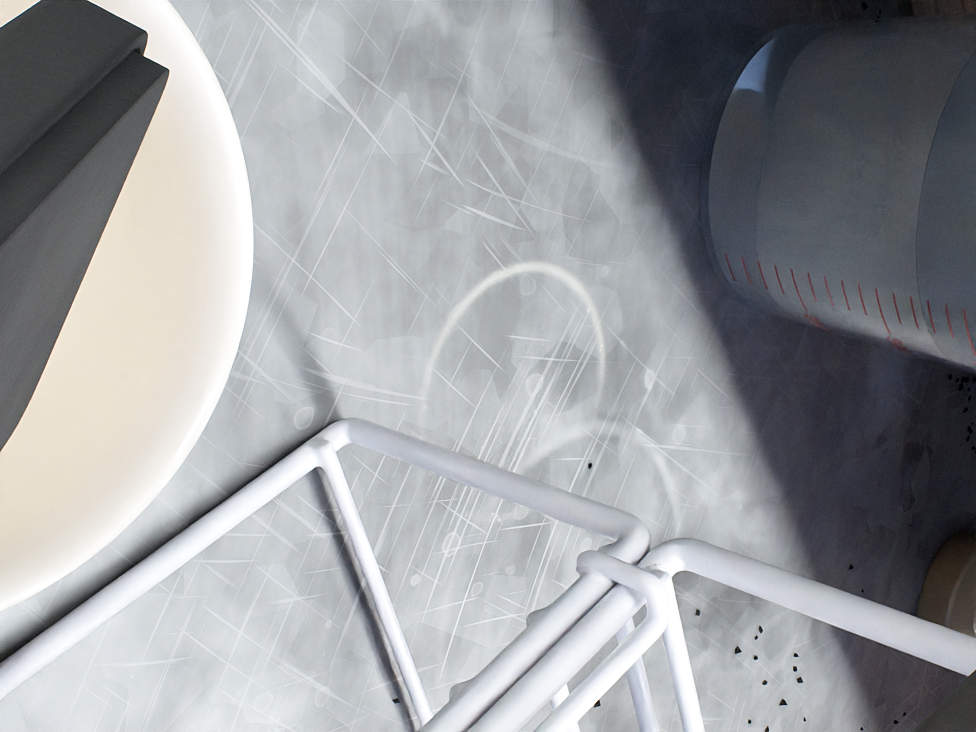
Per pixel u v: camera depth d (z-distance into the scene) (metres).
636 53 0.373
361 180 0.309
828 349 0.492
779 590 0.228
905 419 0.554
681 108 0.394
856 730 0.585
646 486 0.423
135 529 0.284
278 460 0.309
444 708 0.220
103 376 0.186
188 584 0.297
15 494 0.175
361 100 0.304
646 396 0.413
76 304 0.196
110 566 0.281
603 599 0.236
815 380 0.490
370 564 0.323
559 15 0.347
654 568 0.240
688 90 0.395
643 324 0.403
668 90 0.388
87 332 0.192
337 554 0.329
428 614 0.359
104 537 0.167
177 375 0.177
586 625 0.231
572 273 0.373
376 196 0.314
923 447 0.573
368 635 0.344
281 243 0.296
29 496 0.174
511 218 0.350
